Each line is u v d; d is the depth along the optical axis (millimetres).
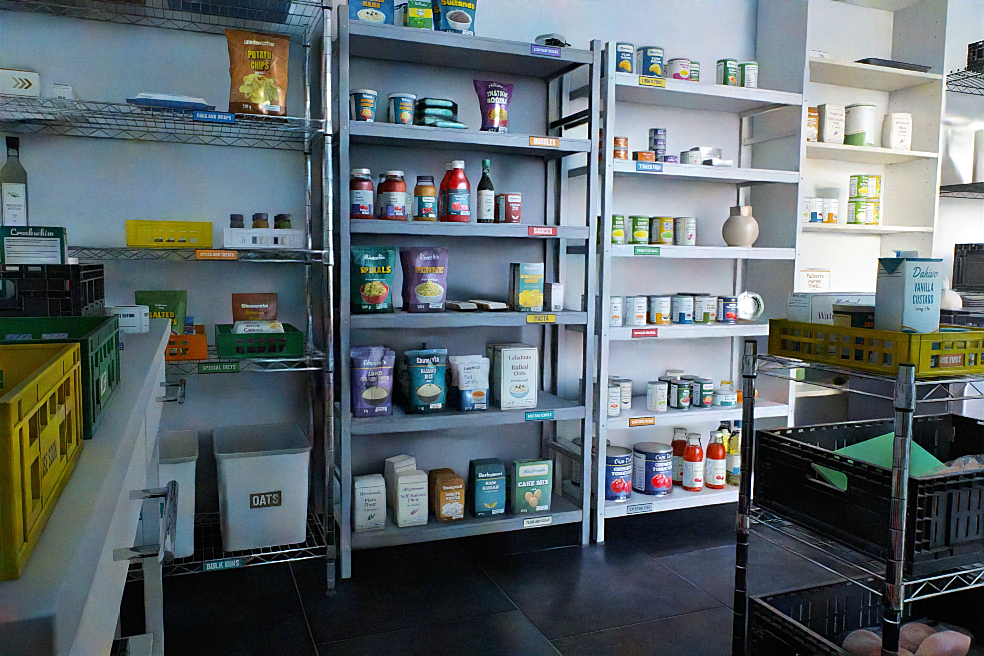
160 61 2469
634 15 3099
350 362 2525
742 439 1557
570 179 3019
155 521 1634
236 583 2415
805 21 3054
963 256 3347
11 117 2202
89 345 542
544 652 2012
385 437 2825
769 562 2640
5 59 2311
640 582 2461
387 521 2598
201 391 2601
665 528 2966
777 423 3249
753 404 1547
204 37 2511
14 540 306
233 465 2232
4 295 1252
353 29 2301
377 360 2477
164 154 2496
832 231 3508
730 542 2825
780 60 3188
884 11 3555
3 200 1978
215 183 2562
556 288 2671
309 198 2624
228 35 2181
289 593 2347
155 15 2452
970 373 1289
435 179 2813
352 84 2671
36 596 297
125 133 2449
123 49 2426
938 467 1541
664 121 3157
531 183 2958
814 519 1442
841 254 3584
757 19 3311
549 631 2126
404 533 2499
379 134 2357
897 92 3565
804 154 2982
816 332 1422
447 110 2602
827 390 3255
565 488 3073
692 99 3021
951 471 1403
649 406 2894
